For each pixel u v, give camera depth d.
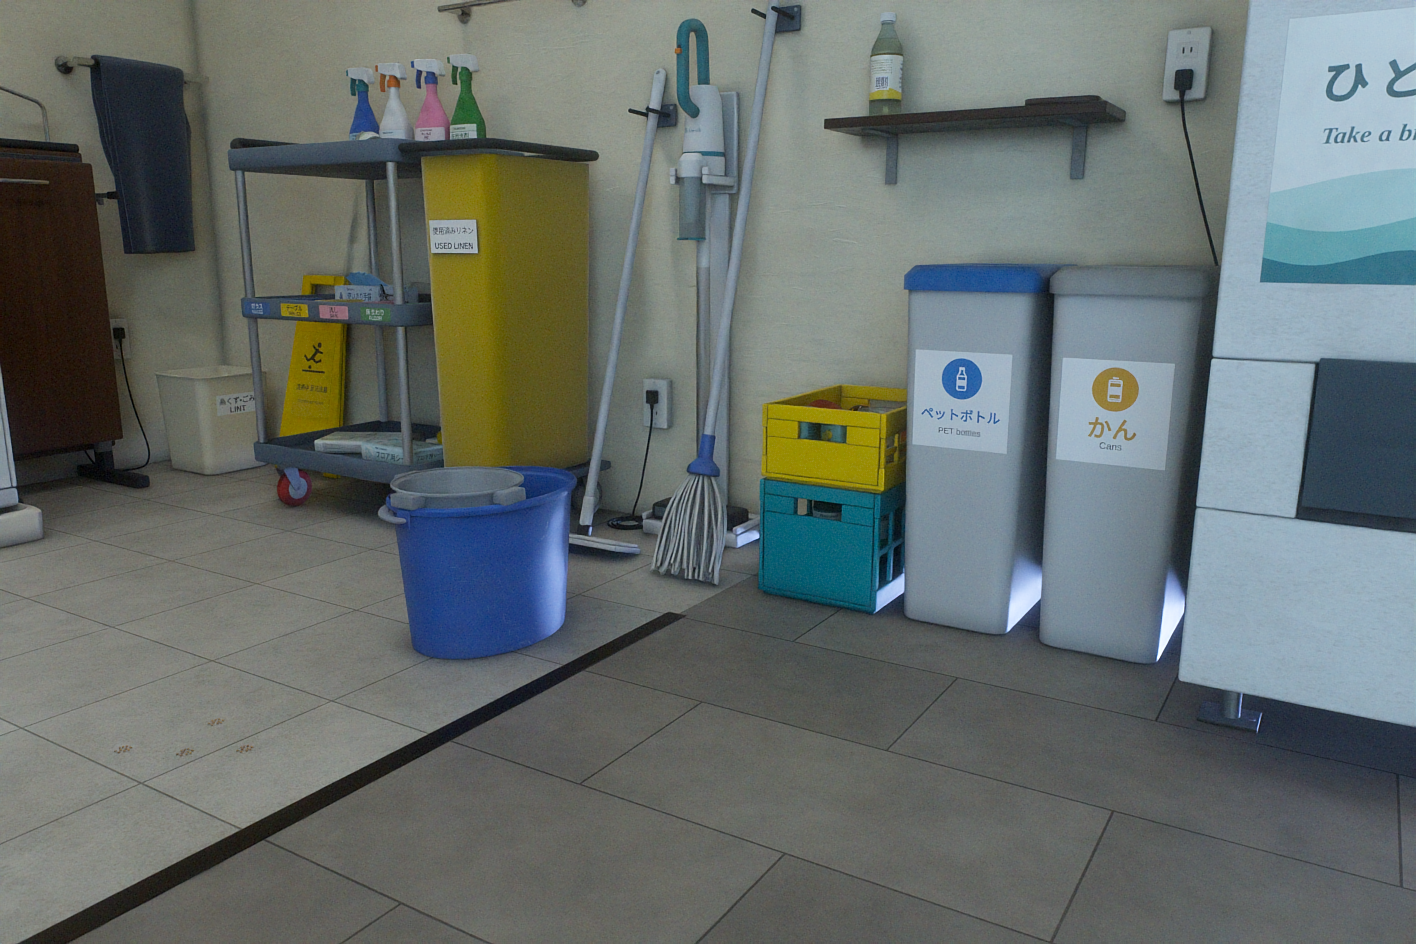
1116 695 1.647
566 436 2.560
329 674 1.717
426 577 1.742
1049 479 1.792
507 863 1.193
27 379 2.847
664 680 1.698
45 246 2.847
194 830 1.258
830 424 2.004
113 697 1.627
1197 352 1.662
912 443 1.901
